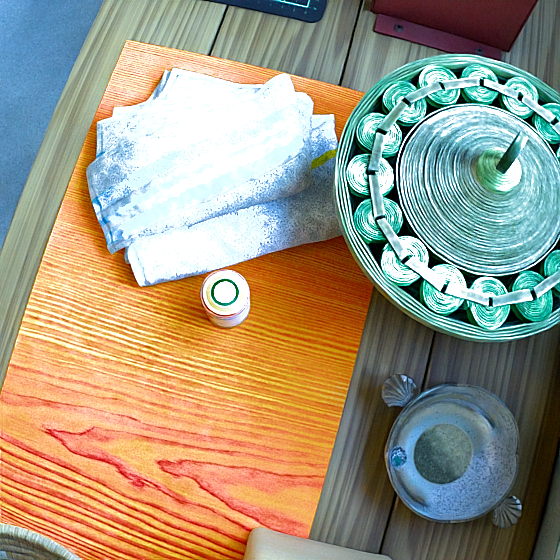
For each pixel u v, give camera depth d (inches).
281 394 24.45
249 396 24.41
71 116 27.02
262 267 25.56
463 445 24.03
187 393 24.40
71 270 25.43
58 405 24.20
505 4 25.05
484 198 19.96
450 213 20.35
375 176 21.10
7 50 67.48
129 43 27.85
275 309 25.19
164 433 24.04
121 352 24.72
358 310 25.22
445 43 27.95
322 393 24.48
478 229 20.18
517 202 20.06
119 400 24.29
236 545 23.11
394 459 23.66
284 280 25.45
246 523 23.31
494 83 21.98
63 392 24.32
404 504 23.56
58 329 24.88
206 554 23.00
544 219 20.49
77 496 23.40
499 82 22.79
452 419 24.21
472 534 23.27
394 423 22.49
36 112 65.62
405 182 21.08
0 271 25.41
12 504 23.24
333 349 24.86
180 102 25.78
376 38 28.10
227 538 23.16
